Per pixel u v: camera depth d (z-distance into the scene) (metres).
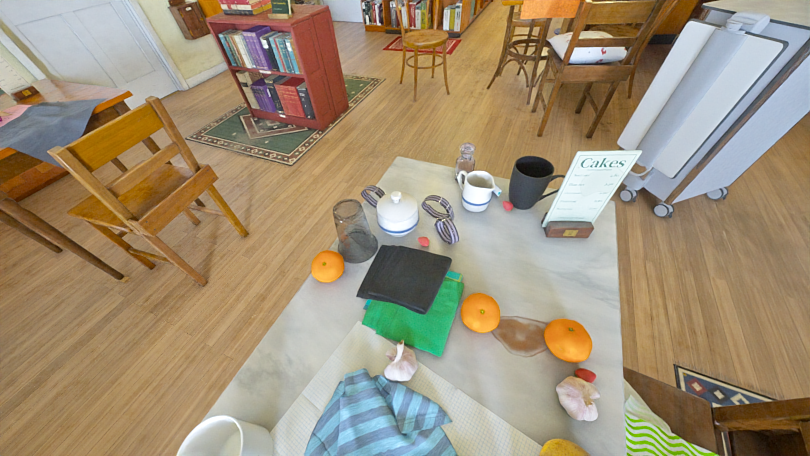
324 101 2.342
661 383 0.665
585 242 0.624
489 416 0.429
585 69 1.711
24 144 1.082
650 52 3.036
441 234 0.662
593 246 0.616
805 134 1.957
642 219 1.569
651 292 1.292
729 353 1.109
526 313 0.529
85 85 1.422
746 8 1.096
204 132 2.540
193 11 2.983
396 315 0.527
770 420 0.529
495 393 0.449
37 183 2.098
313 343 0.520
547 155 1.998
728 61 1.074
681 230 1.504
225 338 1.286
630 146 1.514
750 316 1.194
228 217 1.551
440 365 0.481
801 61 0.978
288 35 1.996
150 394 1.153
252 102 2.544
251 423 0.404
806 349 1.100
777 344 1.118
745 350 1.112
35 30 2.238
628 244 1.469
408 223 0.619
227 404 0.464
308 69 2.079
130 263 1.611
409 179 0.806
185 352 1.256
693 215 1.564
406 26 3.916
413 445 0.404
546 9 1.934
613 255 0.598
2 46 2.071
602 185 0.546
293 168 2.102
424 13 3.710
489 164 1.976
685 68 1.205
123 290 1.494
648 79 2.638
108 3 2.556
